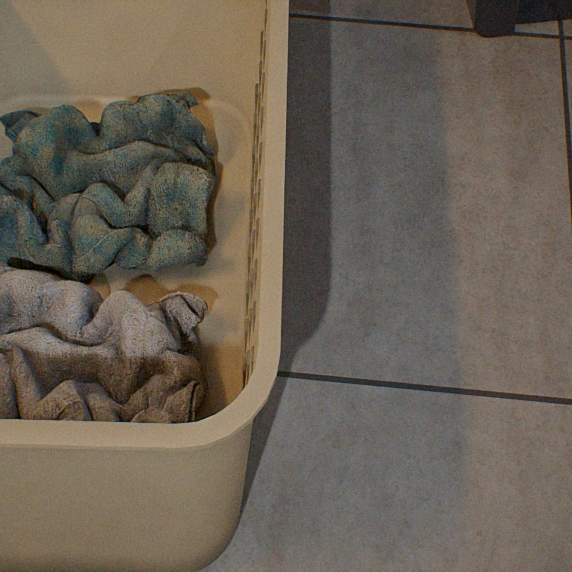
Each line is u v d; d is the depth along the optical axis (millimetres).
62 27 1321
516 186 1322
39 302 1149
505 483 1124
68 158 1260
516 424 1159
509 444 1147
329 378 1186
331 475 1128
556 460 1138
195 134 1297
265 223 961
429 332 1216
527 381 1185
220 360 1190
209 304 1227
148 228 1246
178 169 1233
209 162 1303
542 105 1389
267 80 1049
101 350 1119
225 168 1326
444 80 1409
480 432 1154
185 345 1186
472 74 1415
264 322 909
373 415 1163
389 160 1341
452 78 1411
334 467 1132
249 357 1018
